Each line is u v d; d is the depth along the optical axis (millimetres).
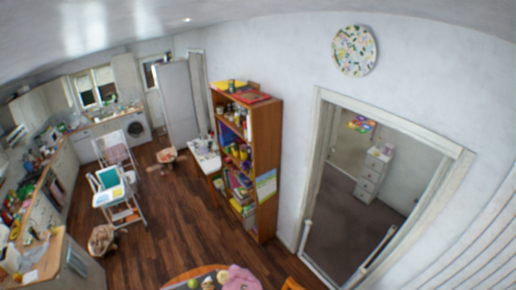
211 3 621
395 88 718
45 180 1847
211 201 2841
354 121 4950
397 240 954
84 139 3322
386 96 768
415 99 652
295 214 1785
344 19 804
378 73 766
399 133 2181
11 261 599
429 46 527
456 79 476
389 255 936
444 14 339
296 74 1230
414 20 536
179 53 3914
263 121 1398
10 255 622
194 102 3765
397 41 634
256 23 1390
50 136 2464
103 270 1614
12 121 1460
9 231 897
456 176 540
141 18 662
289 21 1109
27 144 1998
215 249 2142
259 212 1866
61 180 2374
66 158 2804
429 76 569
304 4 699
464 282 444
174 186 3103
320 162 1391
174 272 1825
